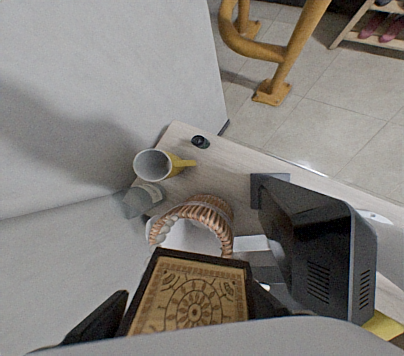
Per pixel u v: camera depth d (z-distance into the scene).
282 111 1.017
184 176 0.353
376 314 0.241
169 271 0.073
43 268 0.191
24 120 0.178
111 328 0.061
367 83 0.890
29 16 0.136
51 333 0.144
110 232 0.293
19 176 0.212
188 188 0.352
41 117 0.189
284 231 0.132
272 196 0.184
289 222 0.119
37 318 0.149
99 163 0.319
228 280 0.075
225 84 1.105
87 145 0.268
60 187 0.279
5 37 0.132
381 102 0.879
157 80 0.303
